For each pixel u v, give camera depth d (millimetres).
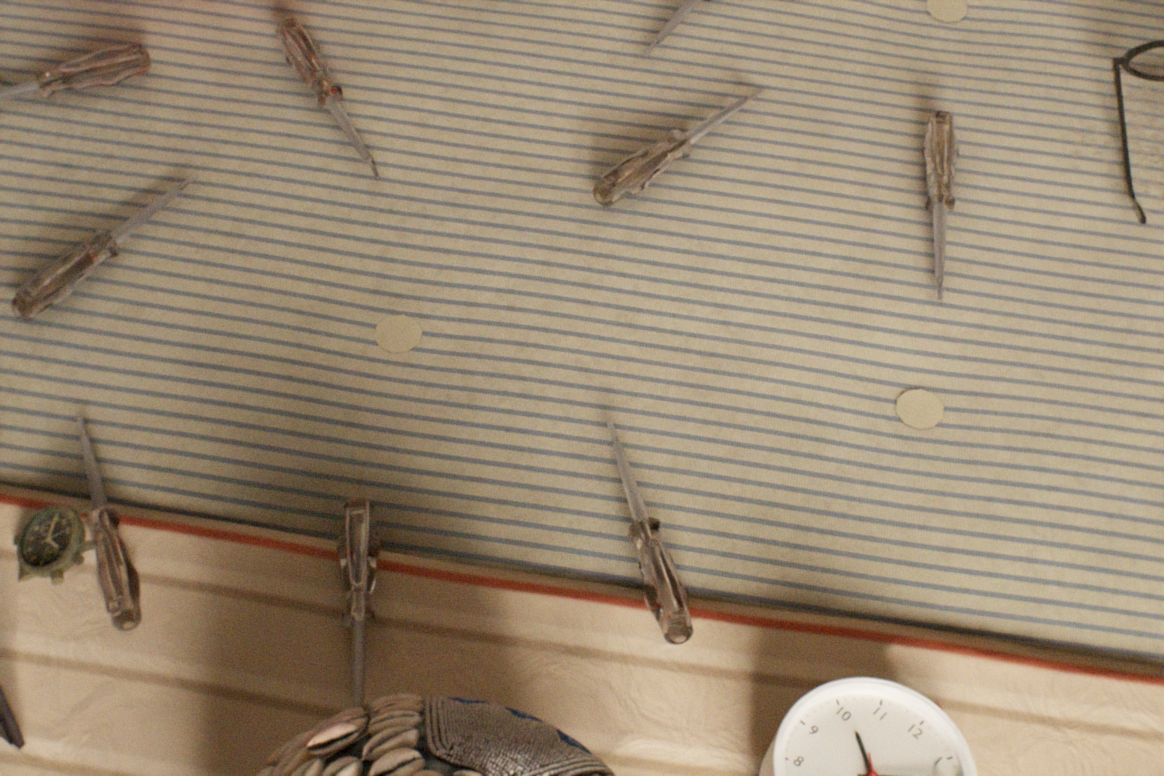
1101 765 1011
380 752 826
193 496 1089
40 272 1148
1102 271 1219
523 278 1193
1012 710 1028
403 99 1277
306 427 1120
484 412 1134
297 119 1263
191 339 1153
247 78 1284
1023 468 1127
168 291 1174
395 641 1036
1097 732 1022
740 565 1079
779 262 1210
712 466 1117
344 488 1098
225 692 1014
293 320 1167
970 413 1152
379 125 1263
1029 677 1040
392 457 1112
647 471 1112
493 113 1274
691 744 1009
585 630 1045
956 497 1114
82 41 1296
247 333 1158
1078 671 1043
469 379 1149
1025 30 1347
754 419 1139
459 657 1032
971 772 962
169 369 1140
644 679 1029
